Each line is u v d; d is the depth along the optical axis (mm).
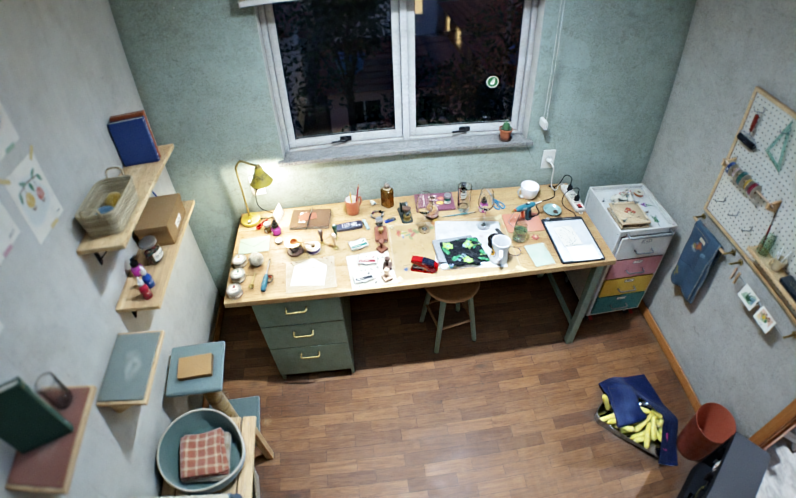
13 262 1046
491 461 2154
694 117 2070
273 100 2091
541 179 2566
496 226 2310
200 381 1862
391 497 2040
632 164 2557
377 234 2252
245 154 2221
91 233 1394
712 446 1870
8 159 1038
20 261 1077
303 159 2273
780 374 1629
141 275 1717
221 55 1849
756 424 1769
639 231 2199
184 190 2314
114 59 1662
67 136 1340
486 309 2875
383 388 2489
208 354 1935
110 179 1505
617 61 2078
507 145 2344
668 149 2339
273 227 2275
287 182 2376
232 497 1462
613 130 2373
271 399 2444
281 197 2438
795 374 1540
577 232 2250
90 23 1455
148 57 1789
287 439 2269
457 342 2700
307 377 2548
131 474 1495
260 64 1909
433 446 2229
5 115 1018
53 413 922
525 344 2667
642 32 1970
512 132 2409
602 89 2186
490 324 2787
